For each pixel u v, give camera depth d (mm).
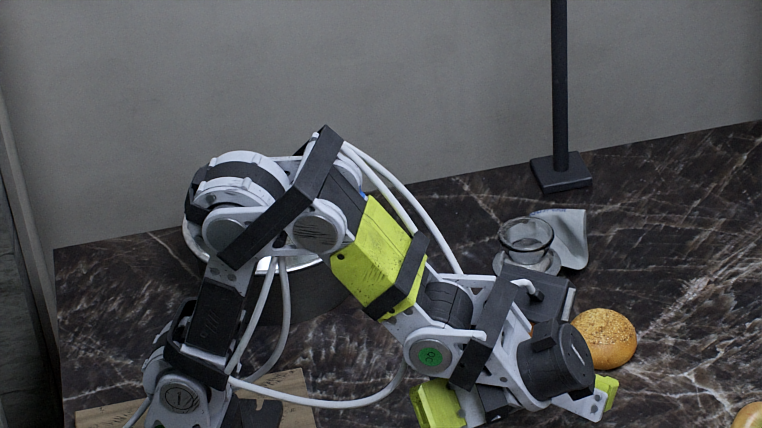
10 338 1925
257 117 2047
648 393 1616
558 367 1370
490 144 2146
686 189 1881
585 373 1389
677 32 2106
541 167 1916
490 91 2098
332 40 2006
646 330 1691
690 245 1798
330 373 1675
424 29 2024
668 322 1698
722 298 1722
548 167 1915
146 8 1928
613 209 1861
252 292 1717
